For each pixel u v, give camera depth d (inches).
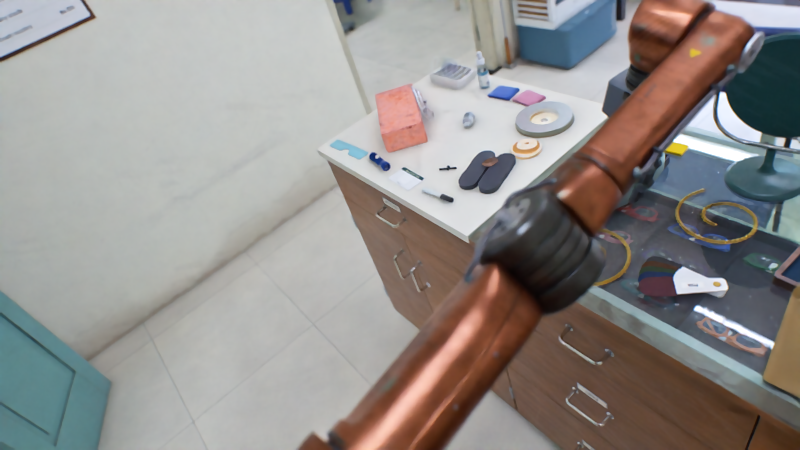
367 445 16.38
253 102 97.50
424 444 16.64
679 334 32.14
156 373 89.64
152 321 100.09
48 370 77.36
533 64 134.25
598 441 49.42
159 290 100.27
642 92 22.50
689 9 23.36
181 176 94.33
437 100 61.68
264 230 110.06
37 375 74.86
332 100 108.20
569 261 19.03
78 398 80.98
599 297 35.73
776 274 31.97
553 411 53.98
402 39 170.93
